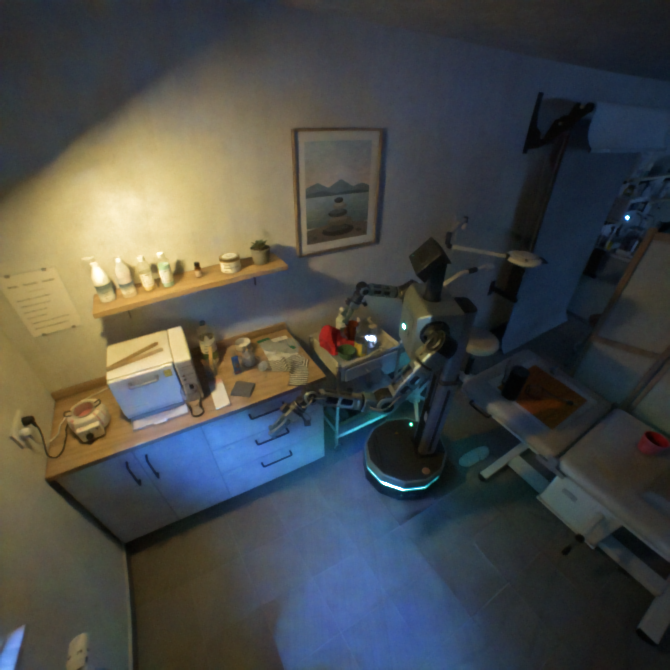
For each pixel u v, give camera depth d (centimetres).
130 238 138.0
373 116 162.8
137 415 147.9
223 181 145.6
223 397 160.4
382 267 226.0
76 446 134.2
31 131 103.0
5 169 104.6
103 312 130.1
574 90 224.9
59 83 100.4
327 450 239.7
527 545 181.3
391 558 178.1
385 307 249.5
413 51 152.6
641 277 167.1
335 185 174.3
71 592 112.5
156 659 138.9
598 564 171.7
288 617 153.4
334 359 195.1
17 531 97.8
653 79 267.2
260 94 132.0
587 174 250.2
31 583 96.2
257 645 143.8
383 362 207.4
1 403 112.0
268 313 199.6
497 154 221.5
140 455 142.5
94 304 134.1
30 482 112.5
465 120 192.0
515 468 218.9
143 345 150.6
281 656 140.8
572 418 173.8
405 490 196.3
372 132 166.7
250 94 130.1
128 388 132.6
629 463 149.7
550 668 138.3
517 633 147.7
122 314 154.0
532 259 197.7
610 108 202.0
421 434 199.2
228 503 203.8
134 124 116.0
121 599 145.5
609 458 152.2
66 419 146.2
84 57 100.1
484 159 218.0
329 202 178.3
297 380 172.3
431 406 181.1
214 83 121.5
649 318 174.8
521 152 232.7
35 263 123.2
